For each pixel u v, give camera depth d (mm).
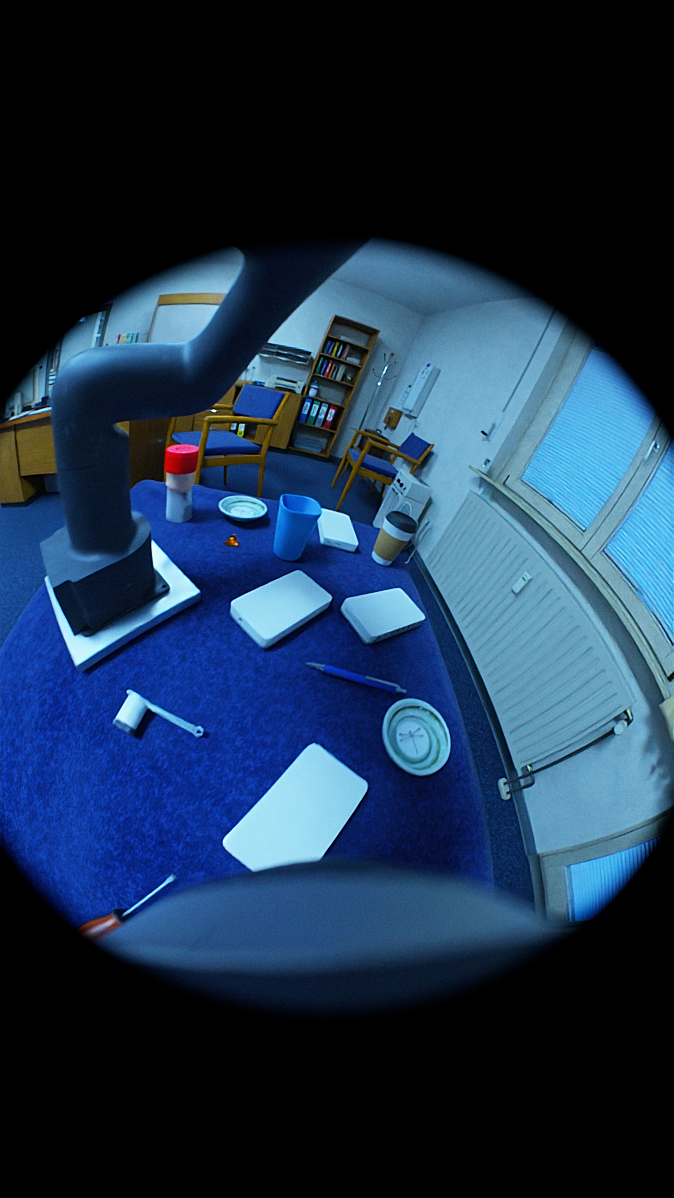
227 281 1171
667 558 451
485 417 1302
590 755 673
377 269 952
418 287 1092
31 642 202
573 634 778
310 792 219
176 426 2353
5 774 109
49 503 1182
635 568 611
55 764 152
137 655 262
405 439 2319
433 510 1901
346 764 268
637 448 462
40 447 815
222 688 277
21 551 877
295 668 327
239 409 1421
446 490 1752
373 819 235
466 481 1547
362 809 240
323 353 2038
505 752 1096
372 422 3030
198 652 294
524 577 1002
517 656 1034
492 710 1237
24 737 145
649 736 441
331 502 2305
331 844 208
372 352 2223
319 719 294
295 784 220
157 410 158
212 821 190
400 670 378
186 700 252
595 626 732
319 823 202
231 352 120
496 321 895
